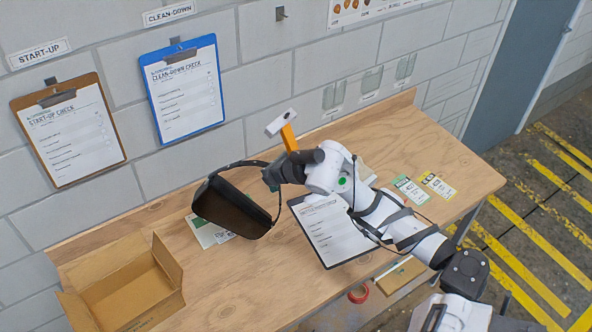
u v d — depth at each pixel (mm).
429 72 1992
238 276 1407
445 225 1732
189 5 1087
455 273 989
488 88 2503
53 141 1081
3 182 1092
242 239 1507
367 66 1694
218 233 1504
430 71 1991
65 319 1627
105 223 1411
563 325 2265
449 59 2021
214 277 1401
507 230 2717
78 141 1128
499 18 2042
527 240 2666
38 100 985
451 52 1990
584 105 3698
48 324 1584
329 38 1471
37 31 905
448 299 838
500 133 3160
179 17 1094
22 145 1063
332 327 2055
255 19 1241
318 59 1507
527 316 2306
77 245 1387
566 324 2269
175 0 1059
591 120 3551
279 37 1338
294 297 1363
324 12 1375
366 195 1089
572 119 3545
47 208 1238
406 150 1838
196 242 1491
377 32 1592
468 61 2142
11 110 960
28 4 856
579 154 3240
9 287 1343
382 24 1579
